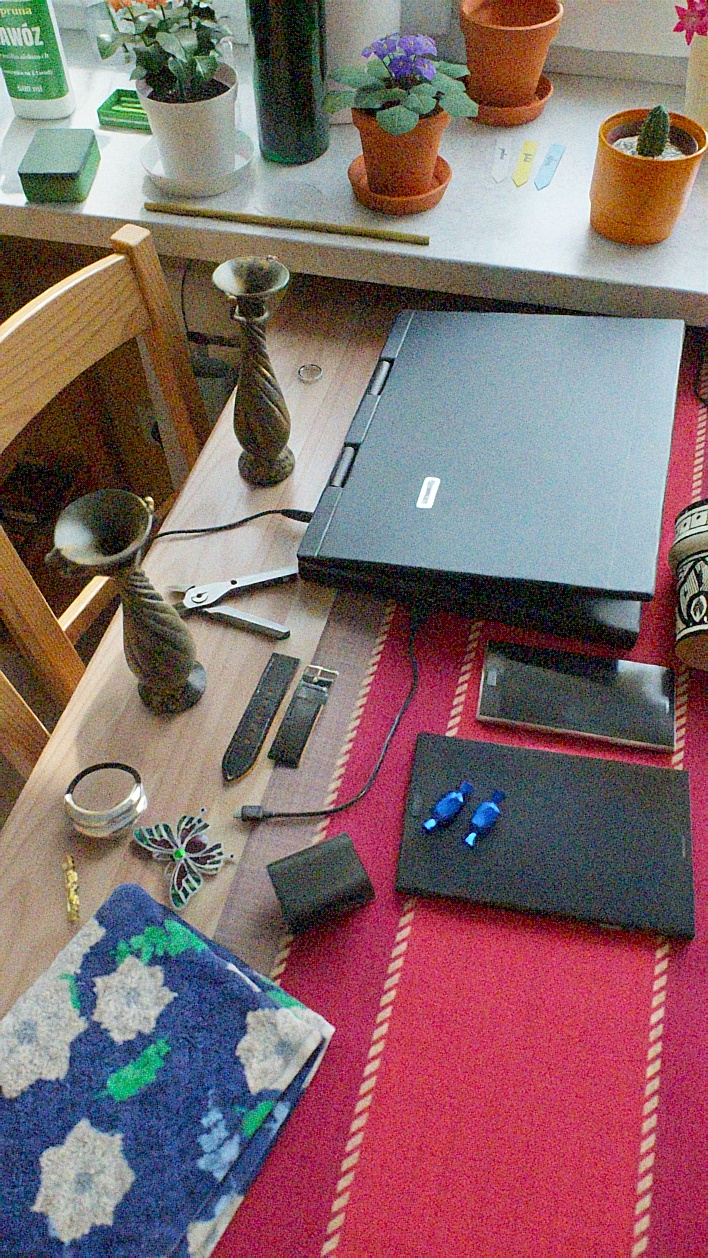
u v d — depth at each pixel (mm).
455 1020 542
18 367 804
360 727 660
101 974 546
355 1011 546
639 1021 540
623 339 808
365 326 937
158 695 663
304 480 809
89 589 997
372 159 885
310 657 698
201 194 936
